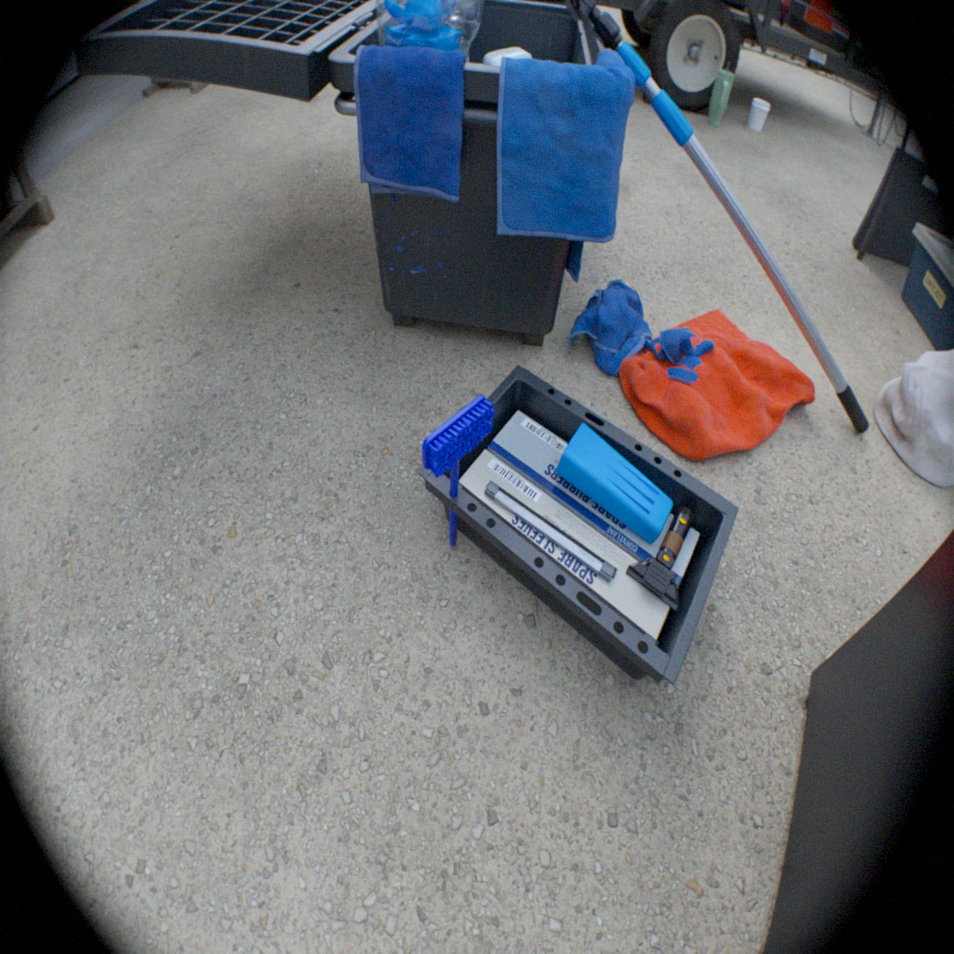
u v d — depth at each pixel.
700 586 0.698
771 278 0.992
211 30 0.926
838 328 1.354
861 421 1.060
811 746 0.639
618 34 0.876
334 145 1.933
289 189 1.679
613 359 1.134
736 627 0.798
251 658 0.735
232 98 2.349
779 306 1.393
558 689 0.732
